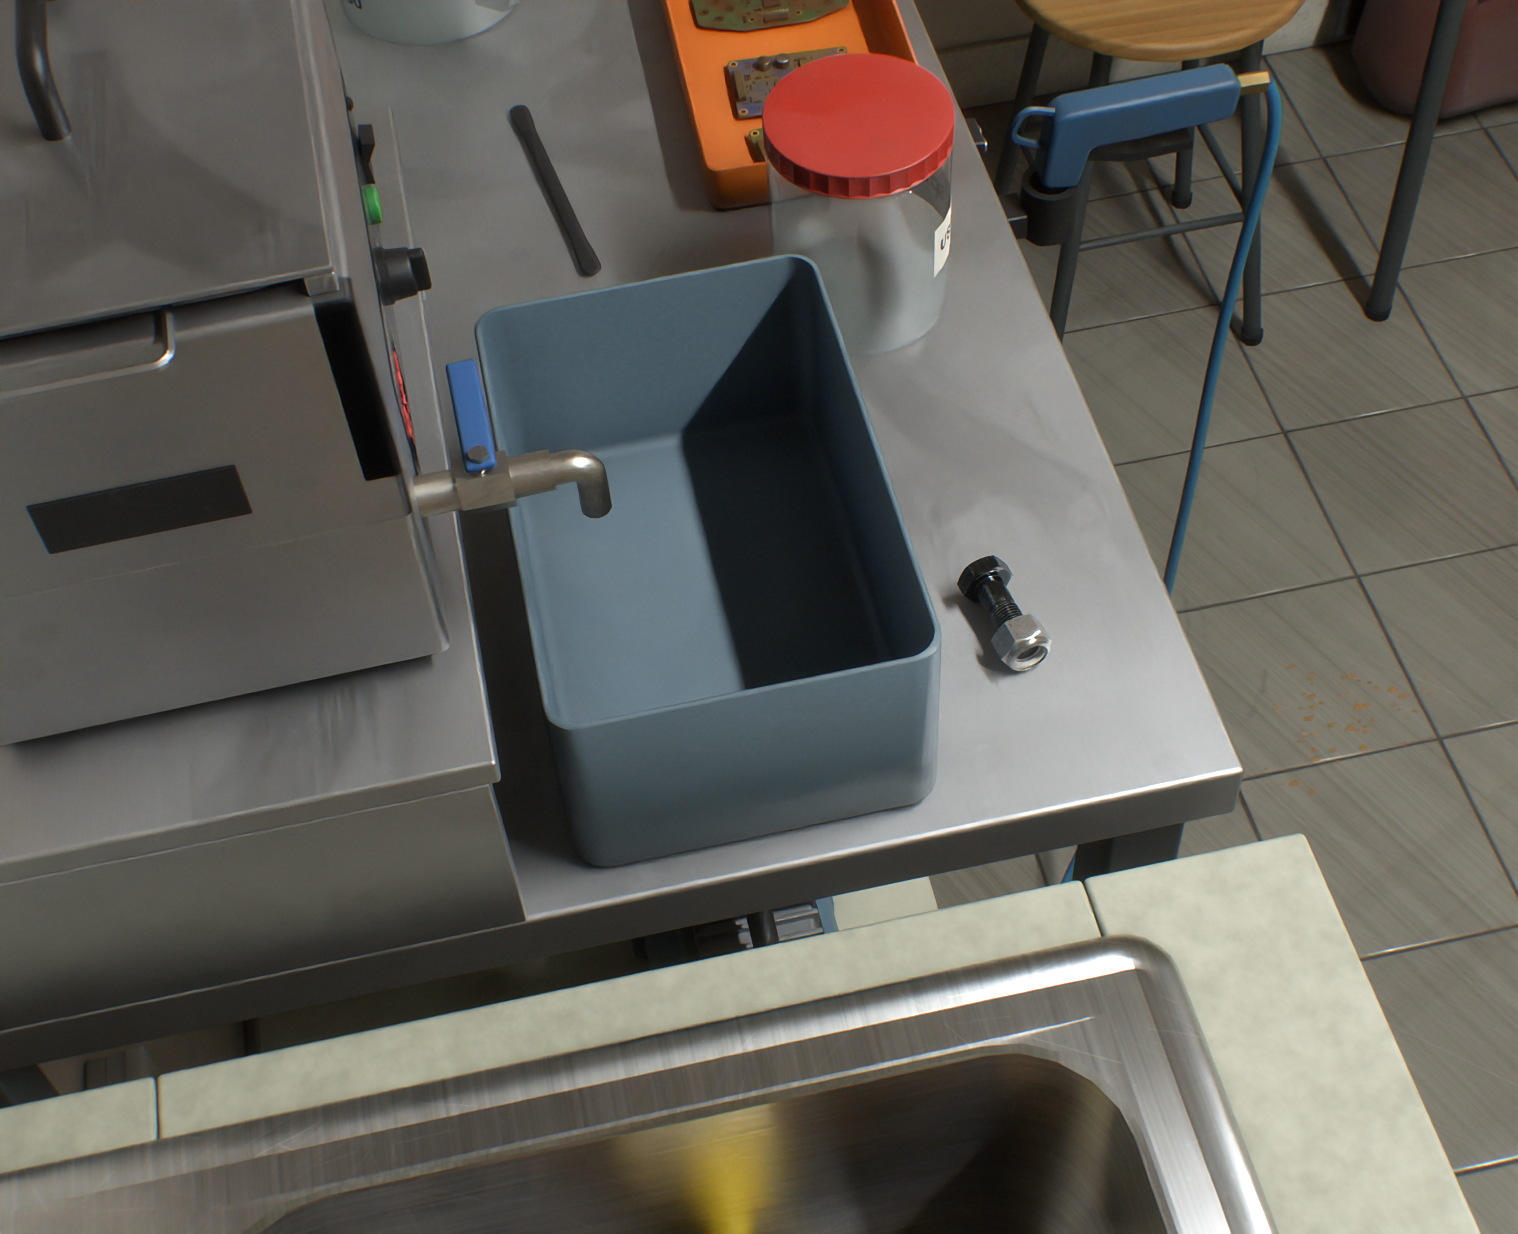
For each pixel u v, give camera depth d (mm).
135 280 646
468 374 794
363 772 777
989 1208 922
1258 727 1981
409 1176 804
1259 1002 830
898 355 1062
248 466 696
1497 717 1973
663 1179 845
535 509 1007
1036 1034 824
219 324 648
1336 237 2388
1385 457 2180
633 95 1202
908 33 1223
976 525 989
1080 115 1183
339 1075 832
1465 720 1973
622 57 1224
